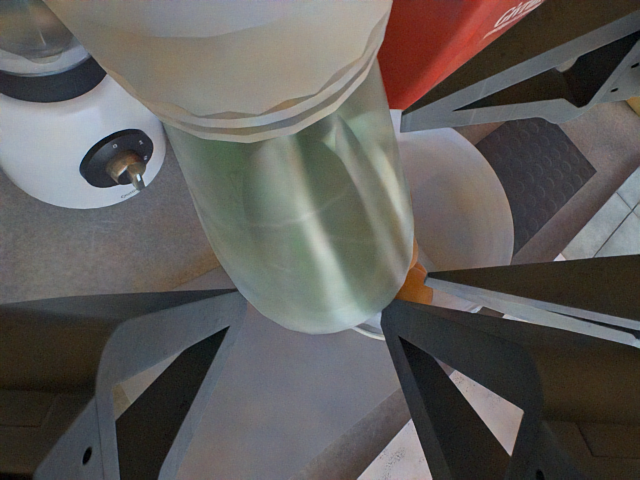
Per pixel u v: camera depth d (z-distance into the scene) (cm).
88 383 5.3
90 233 43.7
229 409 42.1
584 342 6.4
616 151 74.2
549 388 5.5
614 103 78.3
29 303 6.2
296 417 43.9
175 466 8.4
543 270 10.5
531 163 66.1
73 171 36.4
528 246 61.3
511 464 6.1
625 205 209.2
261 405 43.2
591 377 5.6
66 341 5.4
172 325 7.4
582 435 5.4
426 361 10.8
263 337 45.3
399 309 11.5
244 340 44.6
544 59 12.2
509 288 10.7
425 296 37.4
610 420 5.6
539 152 67.4
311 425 44.1
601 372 5.7
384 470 50.7
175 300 8.3
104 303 7.0
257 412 42.9
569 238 64.3
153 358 6.8
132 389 40.1
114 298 7.6
